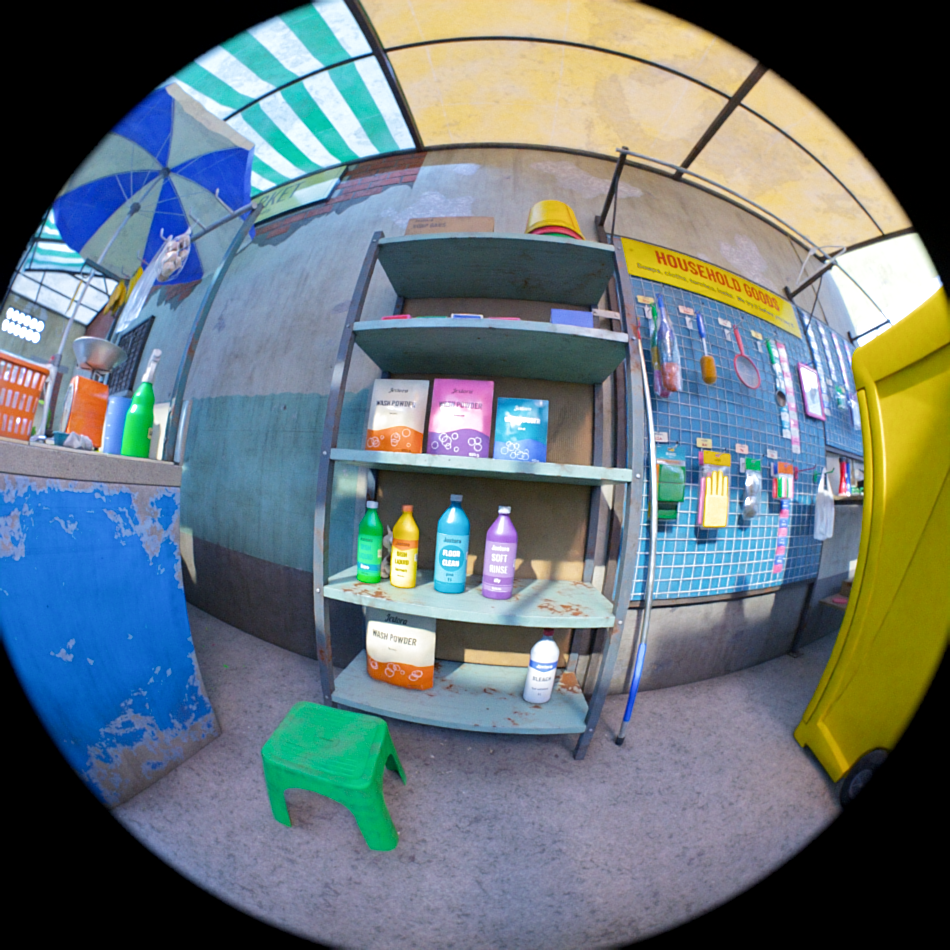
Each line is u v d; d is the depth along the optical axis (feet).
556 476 2.286
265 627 3.522
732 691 2.495
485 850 0.959
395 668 2.590
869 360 1.000
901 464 0.721
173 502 1.548
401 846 0.928
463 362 3.118
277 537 3.587
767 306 3.094
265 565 3.580
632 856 0.654
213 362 3.935
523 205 3.699
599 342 2.350
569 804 1.413
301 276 3.895
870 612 0.844
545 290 3.226
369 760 1.261
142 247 2.451
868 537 1.116
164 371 4.107
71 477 0.638
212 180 2.029
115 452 1.278
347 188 4.036
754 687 2.373
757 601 3.008
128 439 1.197
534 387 3.407
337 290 3.797
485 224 2.661
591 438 3.319
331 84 1.570
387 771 1.768
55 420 4.821
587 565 3.152
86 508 0.757
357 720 1.642
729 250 3.392
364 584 2.540
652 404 3.202
